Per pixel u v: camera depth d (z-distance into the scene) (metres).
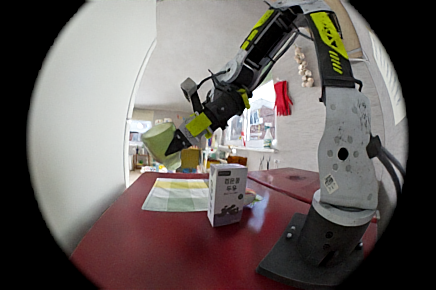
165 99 2.811
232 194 0.156
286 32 0.129
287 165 0.775
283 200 0.229
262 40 0.165
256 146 1.283
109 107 0.225
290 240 0.082
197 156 4.096
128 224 0.101
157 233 0.107
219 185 0.150
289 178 0.418
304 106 0.641
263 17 0.113
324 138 0.070
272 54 0.174
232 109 0.229
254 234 0.124
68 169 0.068
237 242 0.110
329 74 0.058
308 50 0.487
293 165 0.719
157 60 1.210
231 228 0.143
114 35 0.109
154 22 0.270
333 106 0.063
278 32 0.143
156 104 3.192
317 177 0.377
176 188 0.292
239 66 0.187
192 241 0.108
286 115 0.789
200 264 0.069
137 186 0.247
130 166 2.928
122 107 0.311
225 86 0.239
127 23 0.122
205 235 0.124
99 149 0.193
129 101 0.361
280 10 0.079
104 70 0.147
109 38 0.099
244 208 0.210
